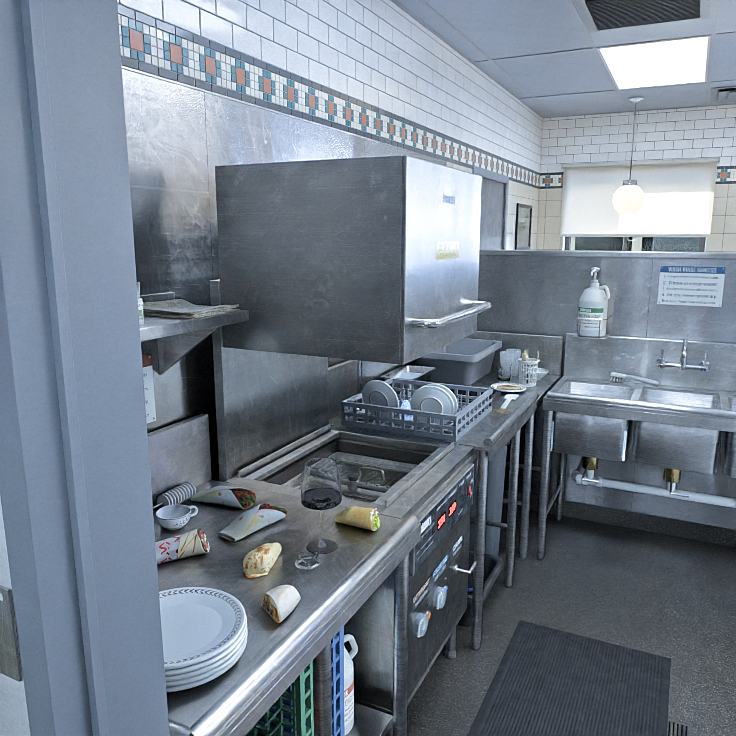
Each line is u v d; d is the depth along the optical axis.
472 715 2.236
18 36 0.604
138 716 0.829
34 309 0.645
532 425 3.164
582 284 3.547
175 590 1.314
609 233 6.012
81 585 0.719
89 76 0.678
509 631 2.711
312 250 1.793
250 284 1.906
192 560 1.567
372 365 3.092
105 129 0.703
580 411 3.062
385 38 3.020
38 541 0.673
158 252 1.853
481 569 2.516
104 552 0.754
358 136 2.862
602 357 3.507
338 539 1.677
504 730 2.161
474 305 2.224
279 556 1.588
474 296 2.248
